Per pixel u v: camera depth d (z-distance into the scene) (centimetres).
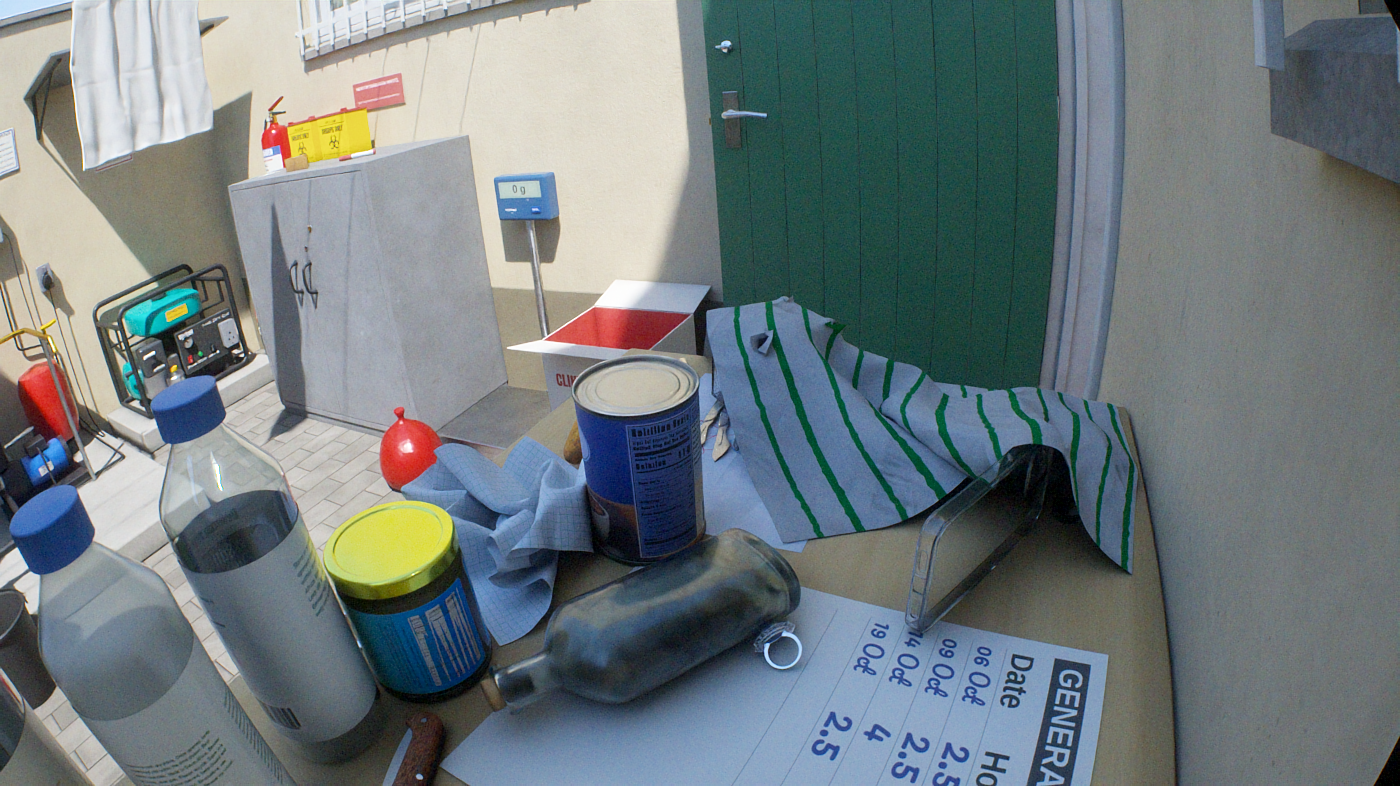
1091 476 44.4
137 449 255.2
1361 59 10.8
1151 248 51.7
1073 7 126.5
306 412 268.6
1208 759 21.8
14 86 190.5
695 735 32.4
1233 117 28.7
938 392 55.6
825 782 28.9
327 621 29.4
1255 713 18.8
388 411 239.5
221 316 289.1
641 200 219.5
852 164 166.7
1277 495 22.0
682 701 34.5
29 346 225.5
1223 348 31.8
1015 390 53.8
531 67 214.9
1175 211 43.3
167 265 294.4
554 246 241.1
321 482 223.2
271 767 23.5
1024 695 31.4
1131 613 34.9
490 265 257.1
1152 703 28.6
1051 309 161.1
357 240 211.1
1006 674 33.0
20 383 207.6
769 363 55.0
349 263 217.2
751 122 174.0
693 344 213.5
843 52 155.1
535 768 30.9
